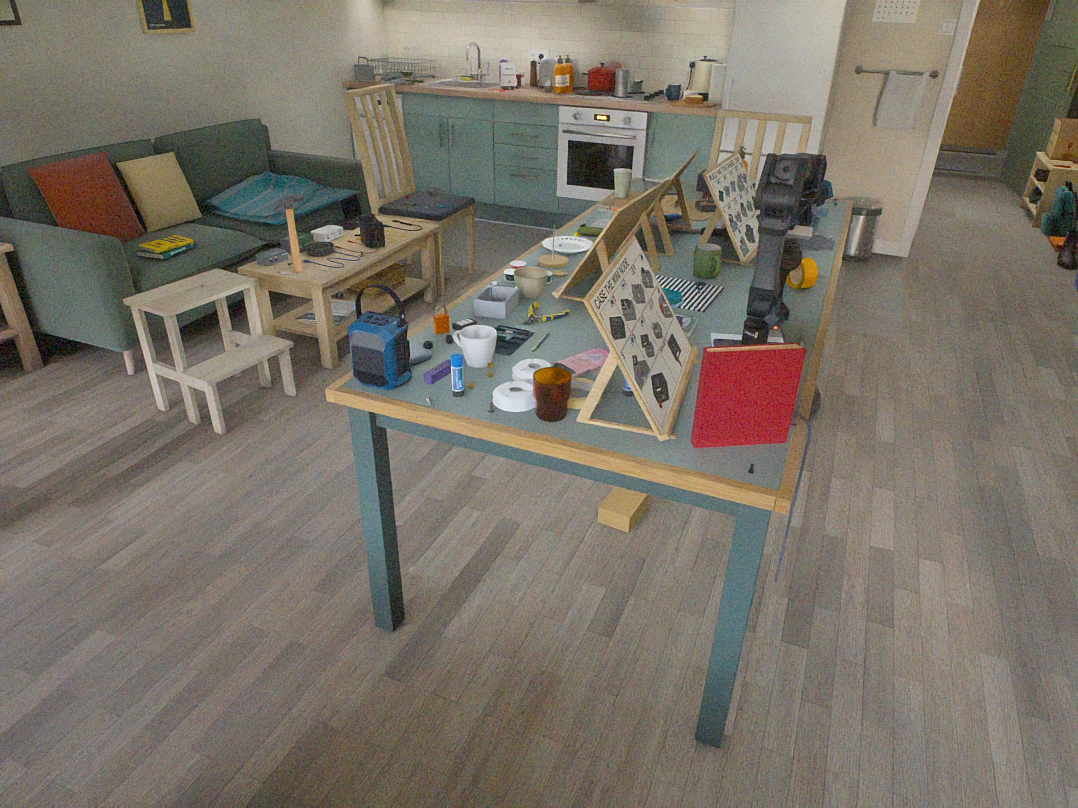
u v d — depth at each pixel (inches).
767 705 71.23
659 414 58.00
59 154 131.20
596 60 204.24
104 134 148.04
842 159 192.04
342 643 76.75
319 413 117.79
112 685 71.55
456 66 220.40
